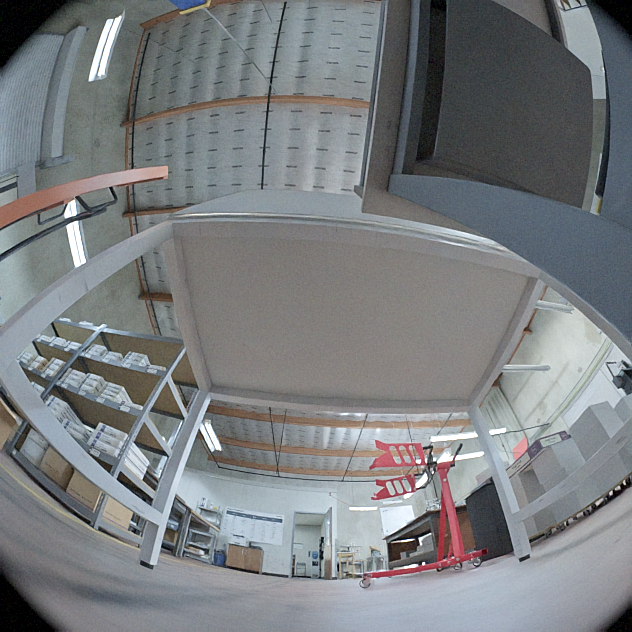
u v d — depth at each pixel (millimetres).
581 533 314
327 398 1130
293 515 5971
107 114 2812
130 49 2084
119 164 3976
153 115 3447
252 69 3360
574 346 4806
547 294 6022
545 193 378
